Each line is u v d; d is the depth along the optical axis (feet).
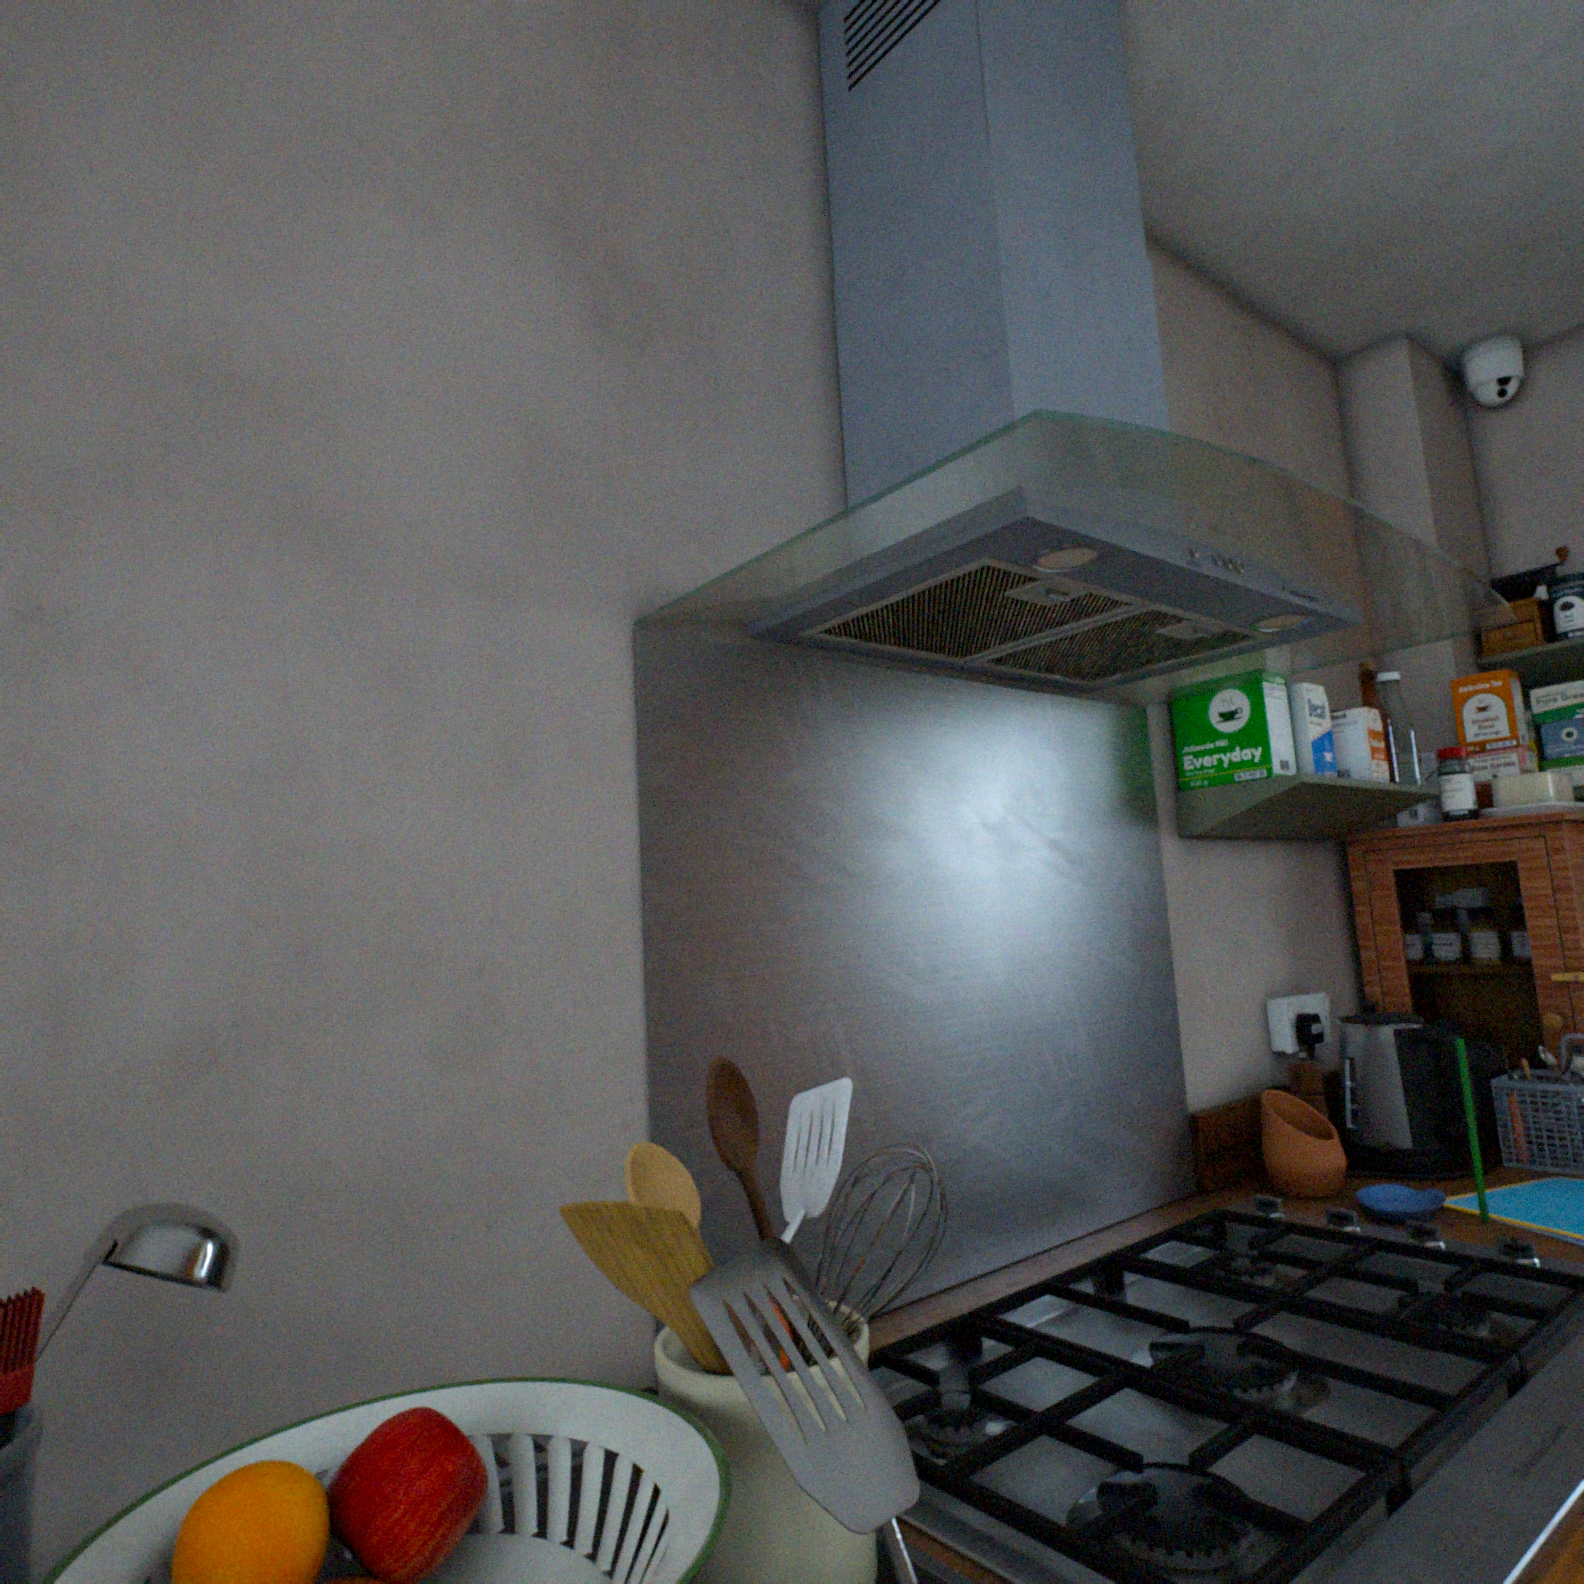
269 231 2.810
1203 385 6.147
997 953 4.236
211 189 2.730
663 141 3.749
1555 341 7.341
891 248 3.937
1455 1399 2.601
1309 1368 2.885
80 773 2.363
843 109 4.218
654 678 3.373
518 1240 2.840
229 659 2.594
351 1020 2.652
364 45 3.065
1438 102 5.078
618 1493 1.826
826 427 4.068
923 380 3.768
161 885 2.431
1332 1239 3.958
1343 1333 3.358
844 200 4.186
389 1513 1.683
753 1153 2.240
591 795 3.180
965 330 3.616
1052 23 3.973
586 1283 2.945
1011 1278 3.872
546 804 3.081
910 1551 2.120
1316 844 6.210
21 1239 2.179
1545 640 6.850
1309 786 4.901
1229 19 4.532
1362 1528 2.319
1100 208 4.000
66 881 2.317
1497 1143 5.493
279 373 2.772
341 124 2.984
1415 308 6.859
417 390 3.013
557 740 3.134
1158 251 6.033
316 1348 2.495
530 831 3.037
